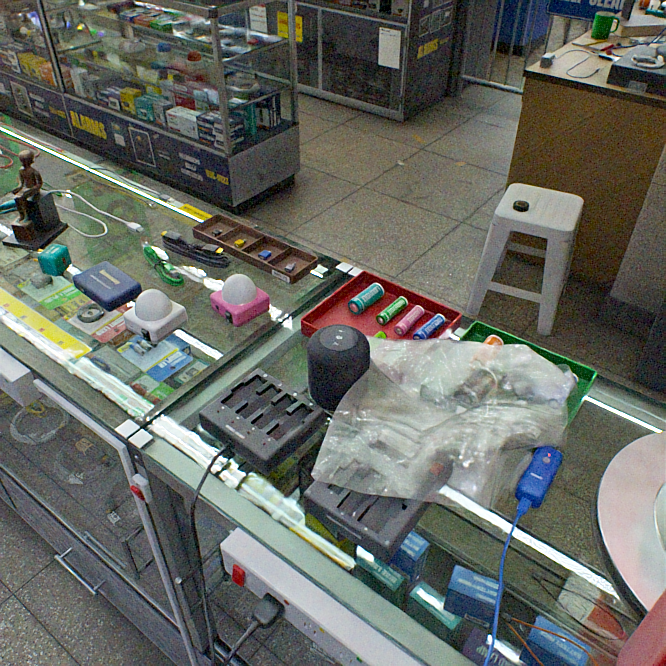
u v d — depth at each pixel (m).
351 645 0.623
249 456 0.766
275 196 3.261
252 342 0.954
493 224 2.290
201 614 1.126
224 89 2.681
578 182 2.485
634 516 0.692
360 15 3.740
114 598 1.481
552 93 2.368
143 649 1.526
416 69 3.857
